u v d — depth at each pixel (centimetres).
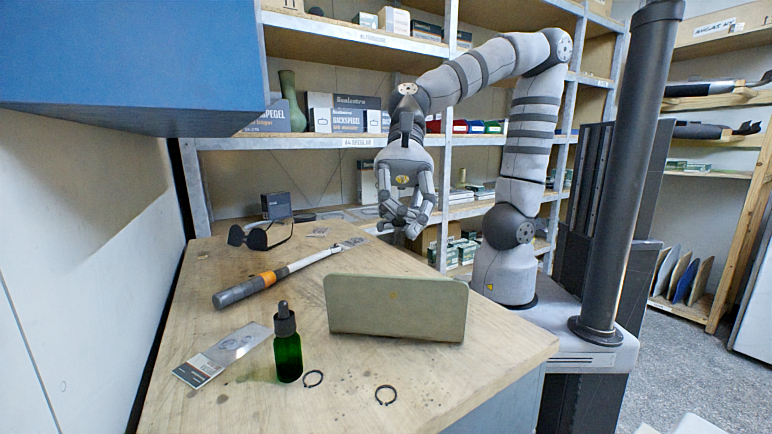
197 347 36.3
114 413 25.8
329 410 27.3
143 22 17.1
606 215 48.0
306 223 94.2
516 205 61.0
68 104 16.3
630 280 59.2
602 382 65.6
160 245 53.0
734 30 150.5
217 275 56.8
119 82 17.1
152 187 53.7
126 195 38.3
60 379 19.2
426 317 34.6
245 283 47.5
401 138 39.0
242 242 71.1
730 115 182.2
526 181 59.7
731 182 185.6
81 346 22.3
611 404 67.1
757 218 175.1
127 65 17.2
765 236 142.5
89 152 29.1
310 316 42.5
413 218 36.3
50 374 18.3
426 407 27.5
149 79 17.8
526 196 59.1
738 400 127.7
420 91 46.8
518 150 59.0
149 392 29.7
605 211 48.1
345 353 34.8
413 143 41.6
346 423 26.0
